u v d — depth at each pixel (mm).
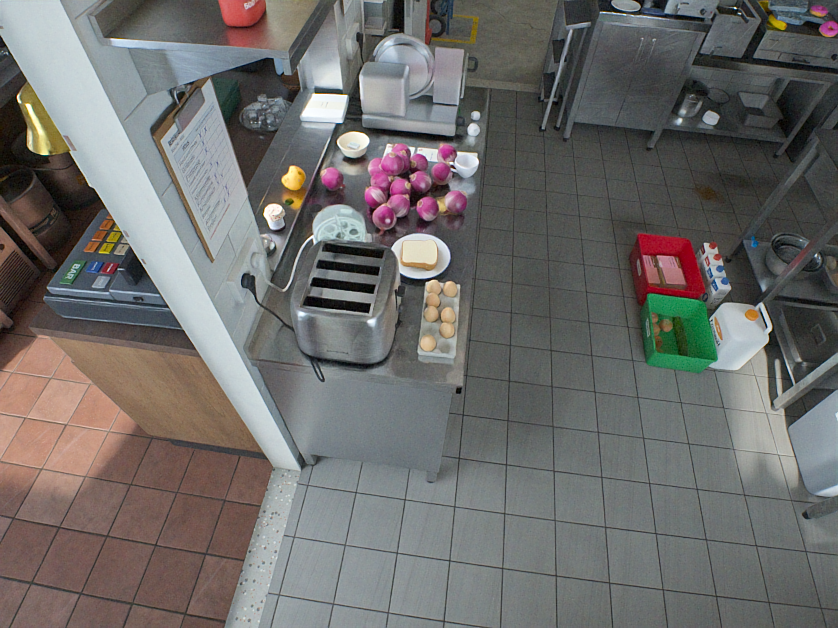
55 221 2684
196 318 1174
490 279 2712
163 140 822
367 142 1866
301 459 2042
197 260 1023
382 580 1816
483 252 2833
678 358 2302
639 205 3118
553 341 2478
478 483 2043
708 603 1790
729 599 1798
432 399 1400
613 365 2402
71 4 616
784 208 3149
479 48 4320
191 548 1860
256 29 684
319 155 1767
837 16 2970
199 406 1683
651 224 3017
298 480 2030
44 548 1837
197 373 1471
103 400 2216
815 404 2298
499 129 3574
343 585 1802
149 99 801
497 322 2539
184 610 1736
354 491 2010
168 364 1449
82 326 1386
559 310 2596
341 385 1405
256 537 1892
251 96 2123
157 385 1588
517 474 2069
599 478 2067
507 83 3970
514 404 2264
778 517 1981
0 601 1724
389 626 1728
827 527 1959
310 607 1756
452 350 1354
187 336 1376
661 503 2009
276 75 2234
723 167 3389
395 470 2066
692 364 2324
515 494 2019
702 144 3547
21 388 2238
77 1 625
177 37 666
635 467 2098
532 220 3004
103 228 1429
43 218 2603
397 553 1875
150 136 817
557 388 2319
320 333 1237
